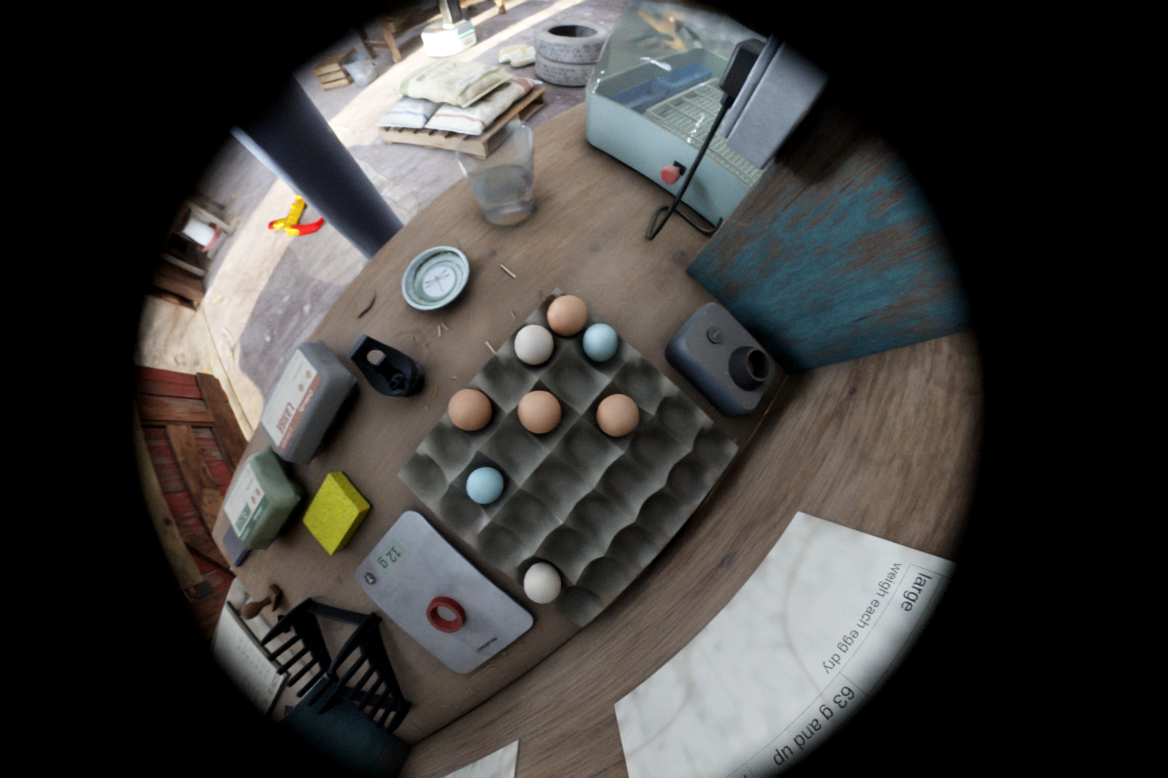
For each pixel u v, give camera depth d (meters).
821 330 0.231
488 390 0.304
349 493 0.295
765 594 0.151
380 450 0.321
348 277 1.218
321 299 1.210
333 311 0.336
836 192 0.123
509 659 0.299
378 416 0.324
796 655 0.098
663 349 0.332
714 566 0.223
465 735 0.240
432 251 0.320
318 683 0.268
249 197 1.301
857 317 0.182
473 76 0.948
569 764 0.133
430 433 0.296
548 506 0.288
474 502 0.315
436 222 0.346
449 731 0.267
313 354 0.263
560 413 0.284
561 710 0.198
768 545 0.186
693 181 0.297
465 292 0.337
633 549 0.308
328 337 0.333
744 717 0.090
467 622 0.287
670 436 0.295
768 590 0.152
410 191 1.262
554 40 1.000
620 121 0.278
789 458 0.233
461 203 0.349
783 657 0.104
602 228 0.345
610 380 0.285
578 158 0.357
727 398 0.283
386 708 0.242
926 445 0.102
